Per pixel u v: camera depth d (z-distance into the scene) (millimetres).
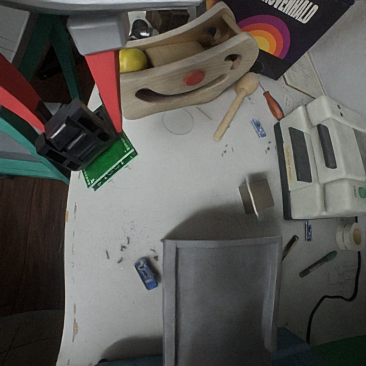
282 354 214
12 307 681
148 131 305
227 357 187
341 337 324
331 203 235
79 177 257
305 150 281
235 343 194
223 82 294
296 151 273
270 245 240
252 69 349
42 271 749
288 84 458
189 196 300
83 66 1069
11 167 630
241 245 216
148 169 291
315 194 262
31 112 73
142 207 276
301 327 302
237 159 341
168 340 166
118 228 259
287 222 344
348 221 415
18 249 736
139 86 221
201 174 314
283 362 210
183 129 324
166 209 285
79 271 227
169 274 186
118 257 249
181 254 206
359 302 363
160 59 232
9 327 668
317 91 511
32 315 691
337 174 228
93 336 207
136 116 290
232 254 222
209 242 206
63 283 769
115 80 71
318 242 361
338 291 352
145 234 268
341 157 223
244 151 350
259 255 232
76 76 580
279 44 327
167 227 279
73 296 214
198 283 203
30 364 663
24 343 669
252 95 397
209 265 211
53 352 686
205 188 310
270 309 211
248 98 390
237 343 195
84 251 237
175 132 318
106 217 257
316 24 280
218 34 258
